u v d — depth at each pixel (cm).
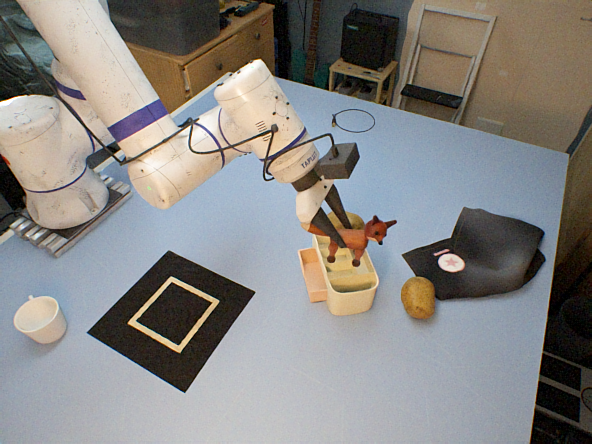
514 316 91.9
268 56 243.0
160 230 110.3
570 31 192.2
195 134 69.9
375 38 219.4
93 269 101.3
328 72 250.8
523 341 87.7
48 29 57.2
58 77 90.9
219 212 115.0
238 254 104.5
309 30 257.6
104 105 61.6
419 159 131.2
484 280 94.2
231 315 92.2
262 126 65.5
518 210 115.1
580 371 164.2
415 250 104.3
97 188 107.5
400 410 78.0
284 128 66.4
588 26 187.7
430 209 115.5
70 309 93.5
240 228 110.7
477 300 94.8
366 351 86.3
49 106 91.4
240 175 126.0
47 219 102.0
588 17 185.6
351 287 91.6
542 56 204.3
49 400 79.5
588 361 172.4
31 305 85.9
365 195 119.6
